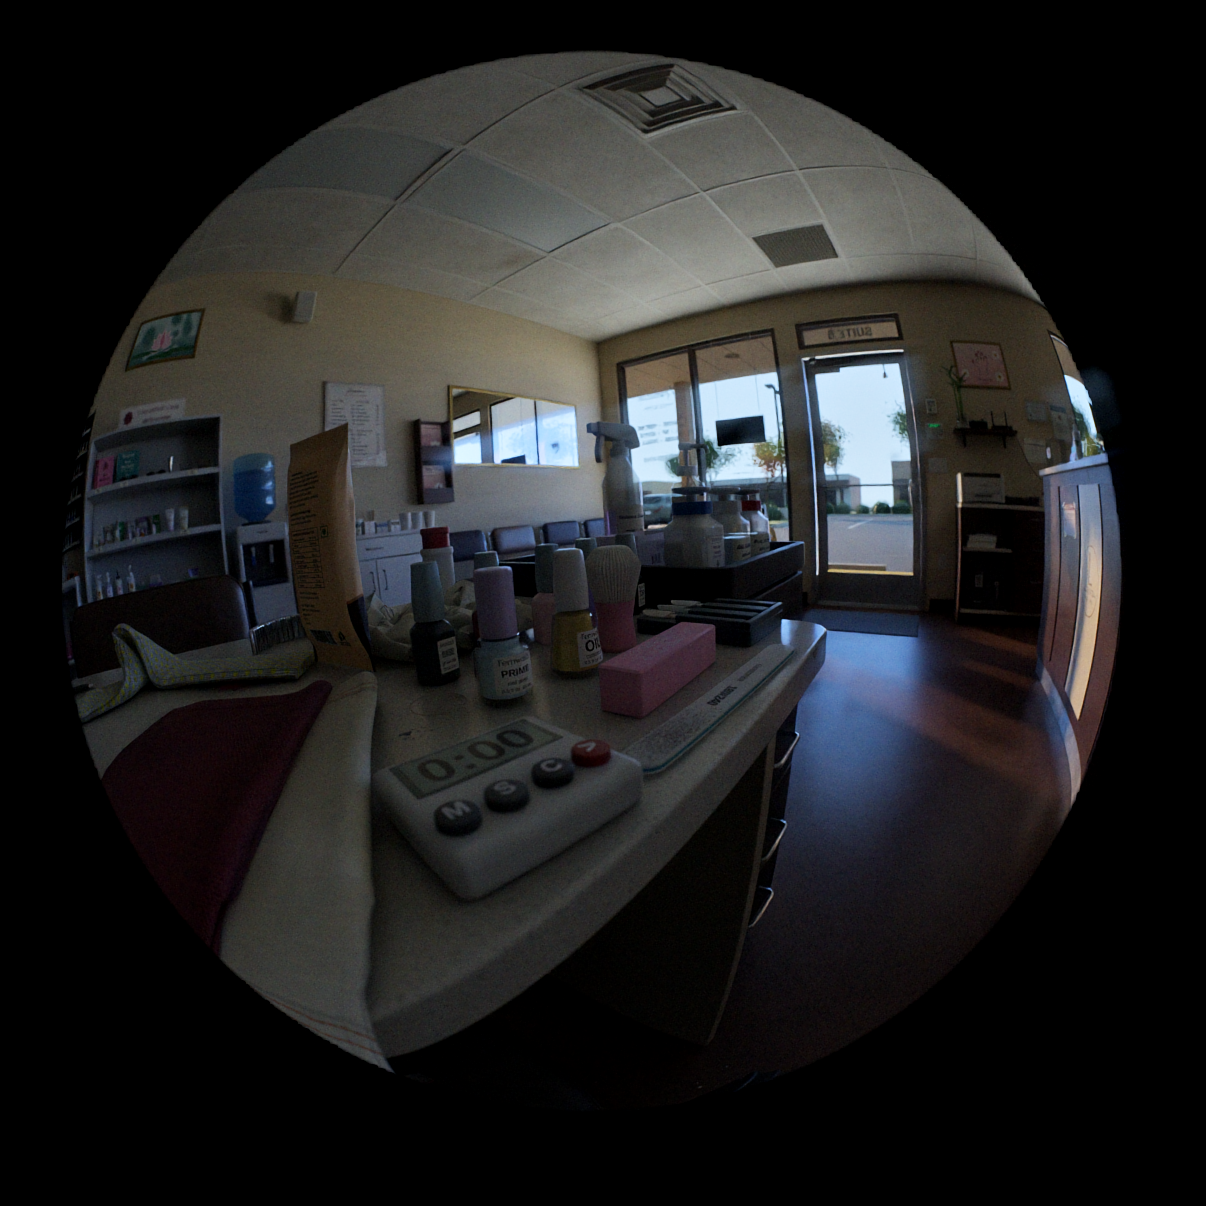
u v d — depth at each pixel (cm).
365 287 263.0
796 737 59.8
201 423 176.8
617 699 22.4
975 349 237.6
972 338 236.8
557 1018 56.6
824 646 33.0
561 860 12.2
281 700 21.6
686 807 15.5
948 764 115.9
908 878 75.4
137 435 145.9
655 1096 32.1
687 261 287.0
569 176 181.7
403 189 168.1
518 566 61.0
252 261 180.1
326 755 15.8
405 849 12.5
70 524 105.4
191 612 66.1
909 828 93.4
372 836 13.0
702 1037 45.8
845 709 173.5
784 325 341.3
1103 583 68.9
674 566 46.9
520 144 148.3
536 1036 51.5
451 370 331.3
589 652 28.0
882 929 63.0
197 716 18.2
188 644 64.8
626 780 14.2
